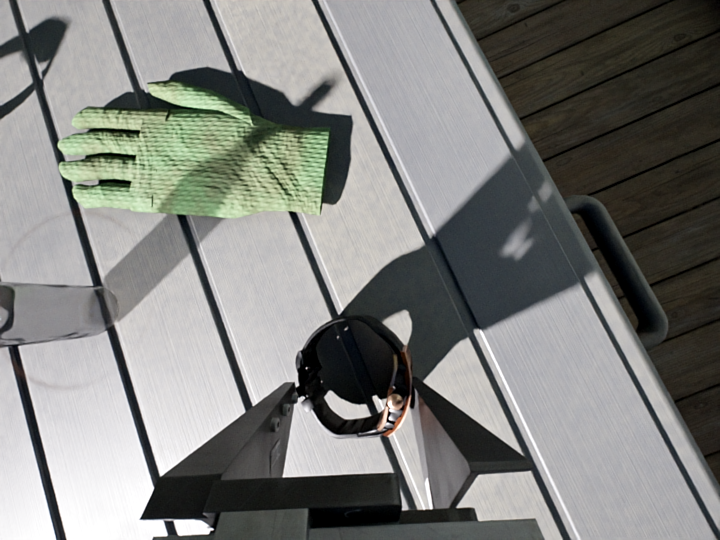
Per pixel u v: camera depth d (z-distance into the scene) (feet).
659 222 2.423
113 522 0.654
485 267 0.635
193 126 0.686
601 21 2.613
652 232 2.394
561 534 0.572
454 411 0.385
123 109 0.714
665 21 2.562
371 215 0.670
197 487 0.251
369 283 0.655
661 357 2.298
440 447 0.349
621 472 0.572
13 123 0.788
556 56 2.619
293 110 0.715
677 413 0.585
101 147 0.709
